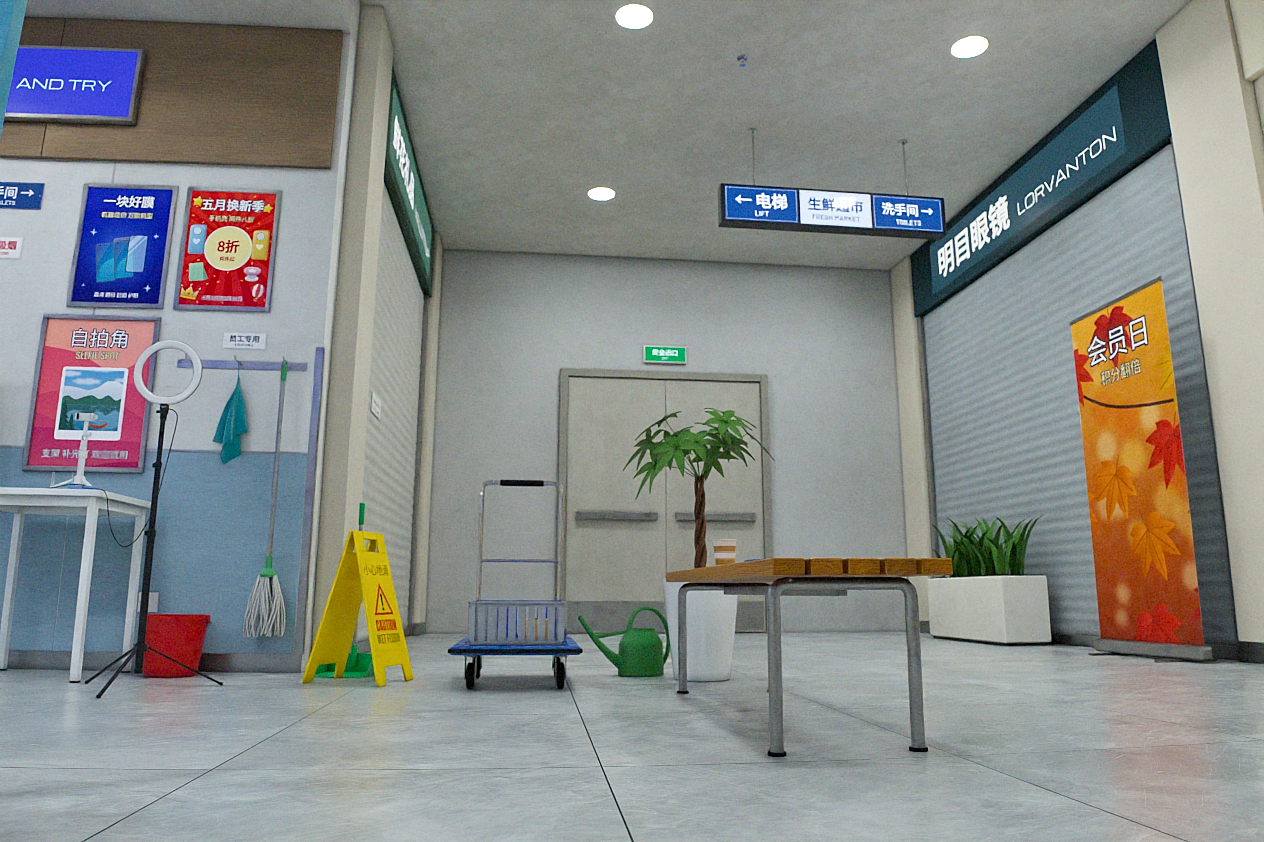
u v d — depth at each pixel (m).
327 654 3.408
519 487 7.597
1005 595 5.596
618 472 7.688
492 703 2.792
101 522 3.758
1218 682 3.212
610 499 7.632
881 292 8.383
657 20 4.724
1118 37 4.790
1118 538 4.712
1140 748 1.918
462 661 4.442
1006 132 5.851
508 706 2.723
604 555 7.531
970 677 3.585
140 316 3.938
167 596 3.732
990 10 4.595
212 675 3.544
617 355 7.939
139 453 3.830
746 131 5.889
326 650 3.395
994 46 4.909
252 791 1.523
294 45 4.279
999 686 3.234
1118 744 1.976
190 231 4.054
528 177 6.562
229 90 4.191
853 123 5.771
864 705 2.741
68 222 3.999
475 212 7.172
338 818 1.355
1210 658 4.027
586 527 7.559
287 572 3.814
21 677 3.274
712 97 5.479
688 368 7.996
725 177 6.556
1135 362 4.610
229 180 4.133
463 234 7.618
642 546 7.585
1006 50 4.943
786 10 4.630
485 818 1.371
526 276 7.983
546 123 5.794
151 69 4.165
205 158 4.109
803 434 8.004
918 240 7.709
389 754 1.900
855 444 8.046
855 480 7.978
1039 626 5.582
